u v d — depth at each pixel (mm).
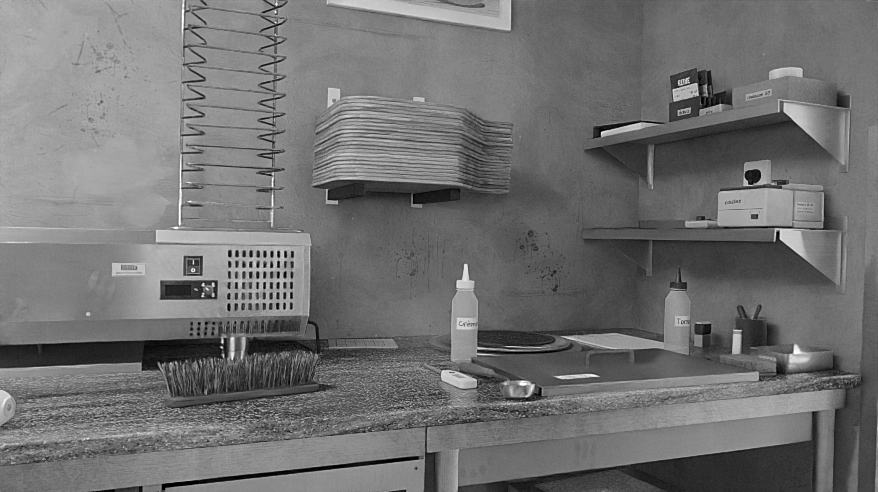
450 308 2062
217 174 1797
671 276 2166
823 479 1569
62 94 1656
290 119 1866
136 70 1717
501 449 1271
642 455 1396
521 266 2152
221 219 1729
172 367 1128
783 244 1780
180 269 1392
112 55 1696
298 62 1871
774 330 1801
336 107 1618
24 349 1534
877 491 1546
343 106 1571
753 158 1874
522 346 1722
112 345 1614
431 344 1816
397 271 1994
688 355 1655
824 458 1568
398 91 1984
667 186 2189
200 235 1417
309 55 1883
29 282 1290
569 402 1256
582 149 2230
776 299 1797
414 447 1172
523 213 2151
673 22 2175
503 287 2129
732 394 1408
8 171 1616
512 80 2126
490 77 2096
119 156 1706
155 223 1742
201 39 1605
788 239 1557
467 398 1238
